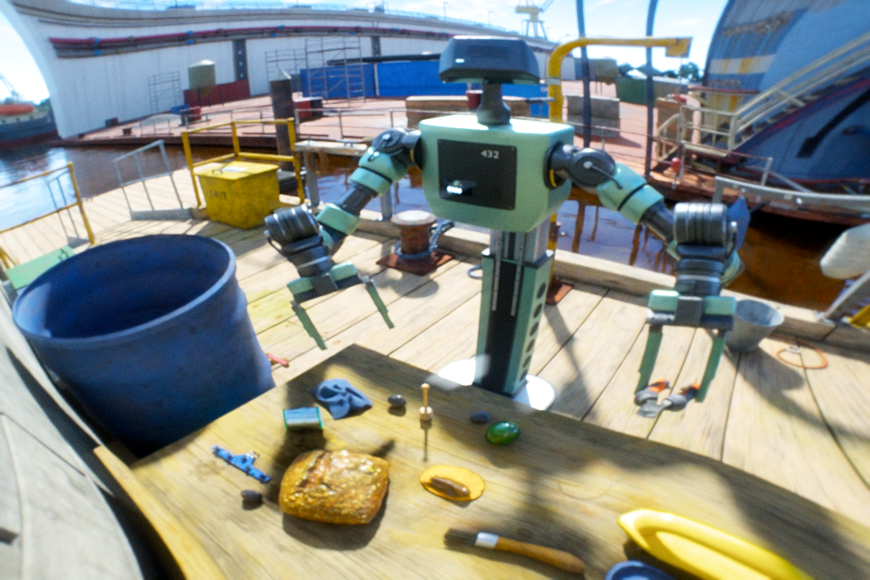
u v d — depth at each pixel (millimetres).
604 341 2123
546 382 1562
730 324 389
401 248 3037
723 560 417
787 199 1681
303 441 710
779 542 460
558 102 1980
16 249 4752
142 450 907
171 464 629
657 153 7628
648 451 599
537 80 780
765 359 1750
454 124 919
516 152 857
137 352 736
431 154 984
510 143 853
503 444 659
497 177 906
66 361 709
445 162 961
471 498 561
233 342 929
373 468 585
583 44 1708
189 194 6309
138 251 1165
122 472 515
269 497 575
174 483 584
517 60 762
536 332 1411
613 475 564
